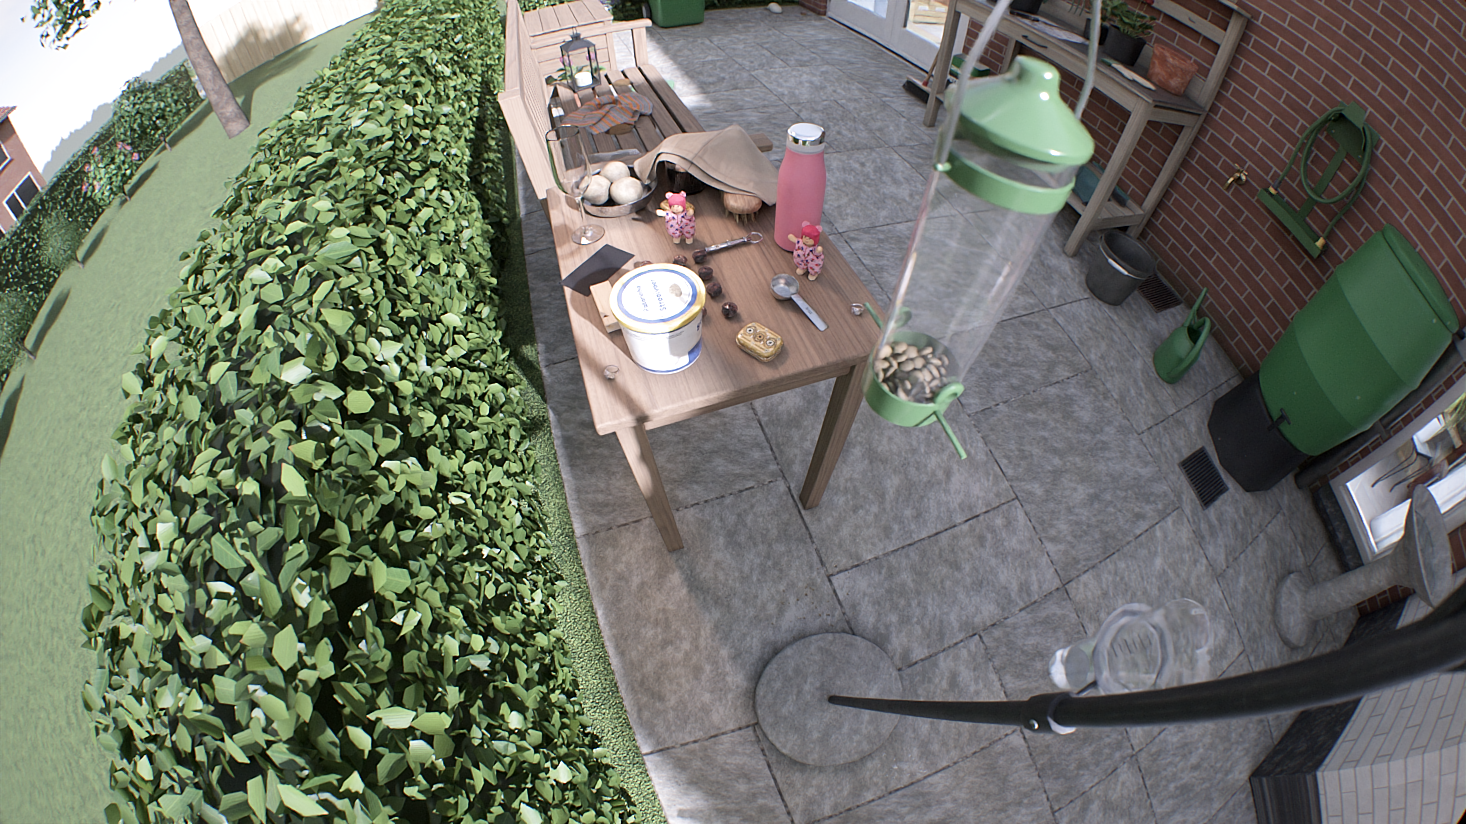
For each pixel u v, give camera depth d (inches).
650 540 51.56
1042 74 6.16
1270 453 44.92
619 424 26.37
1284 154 39.31
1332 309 31.13
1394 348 22.45
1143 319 67.49
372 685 18.20
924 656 44.27
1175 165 59.64
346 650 17.56
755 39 128.76
